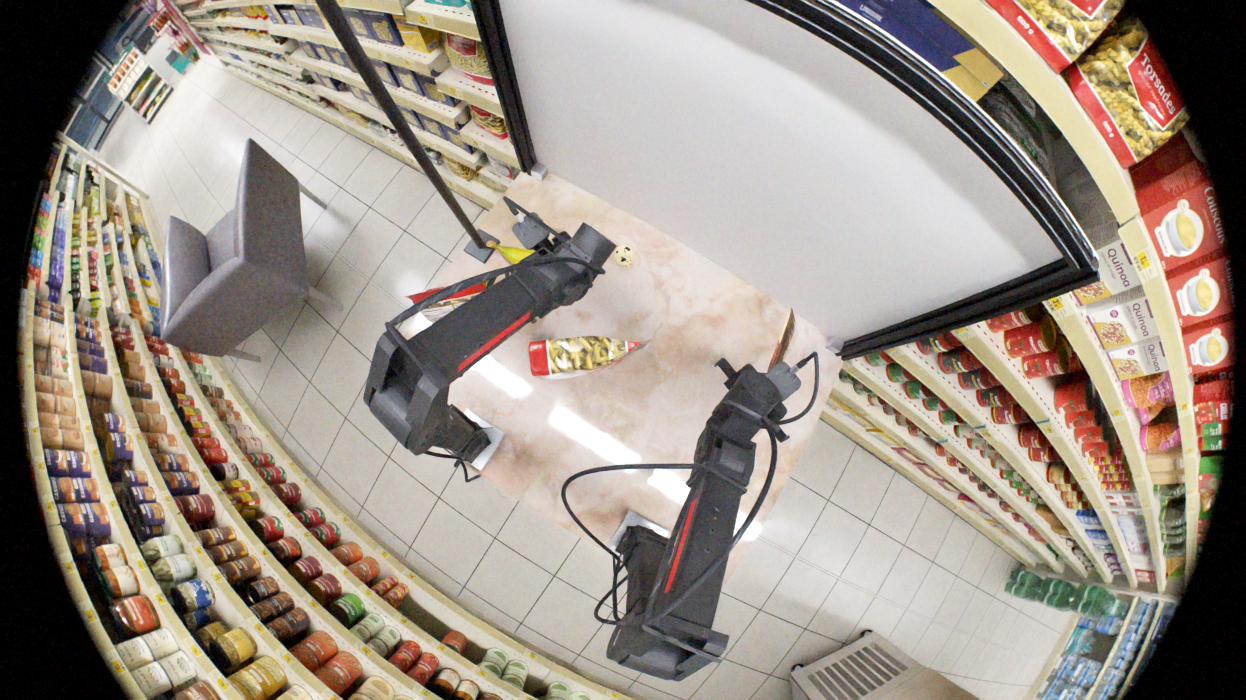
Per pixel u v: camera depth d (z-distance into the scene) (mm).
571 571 1551
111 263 866
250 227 1033
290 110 1889
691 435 787
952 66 285
